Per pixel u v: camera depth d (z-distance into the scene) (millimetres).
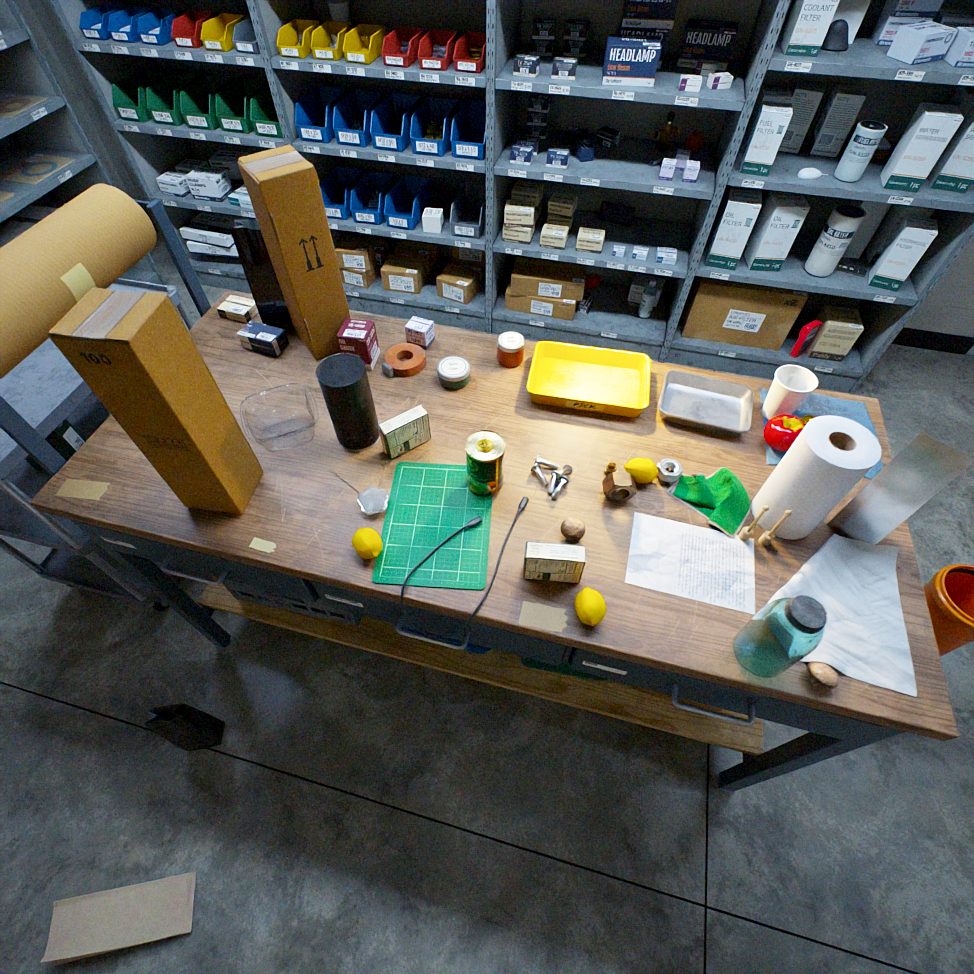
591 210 2669
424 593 1012
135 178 3241
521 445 1229
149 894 1429
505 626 989
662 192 2117
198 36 2169
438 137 2332
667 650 946
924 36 1625
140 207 1259
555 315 2740
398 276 2815
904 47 1681
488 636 1081
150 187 2765
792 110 2035
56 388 1420
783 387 1185
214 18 2180
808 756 1172
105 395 859
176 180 2713
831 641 951
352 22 2311
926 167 1870
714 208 2110
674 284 2796
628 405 1241
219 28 2214
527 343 1444
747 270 2315
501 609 992
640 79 1895
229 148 2907
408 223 2533
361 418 1146
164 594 1508
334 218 2625
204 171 2696
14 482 1673
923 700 894
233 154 2811
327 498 1143
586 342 2777
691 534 1086
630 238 2510
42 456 1153
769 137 1917
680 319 2742
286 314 1432
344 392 1074
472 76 1978
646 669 1002
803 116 2034
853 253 2351
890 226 2221
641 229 2558
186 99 2410
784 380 1249
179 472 1016
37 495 1151
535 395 1277
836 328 2418
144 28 2215
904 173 1902
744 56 2053
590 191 2600
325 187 2626
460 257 2849
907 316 2244
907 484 944
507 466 1193
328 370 1131
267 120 2445
